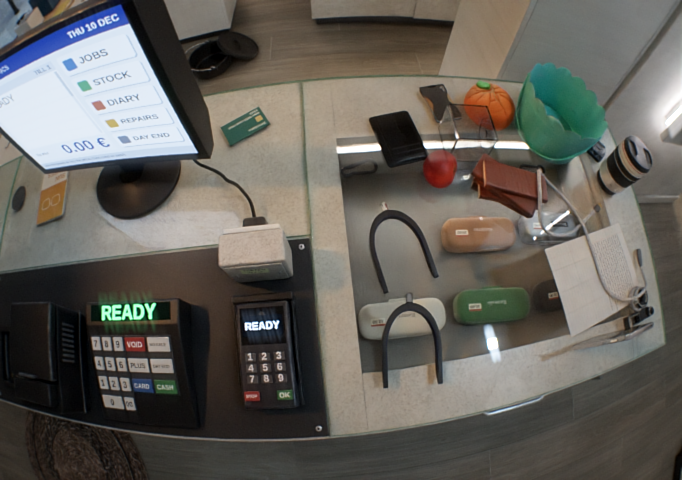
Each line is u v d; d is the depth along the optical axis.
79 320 0.524
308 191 0.634
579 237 0.616
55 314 0.456
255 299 0.540
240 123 0.664
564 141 0.576
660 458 1.232
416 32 2.006
